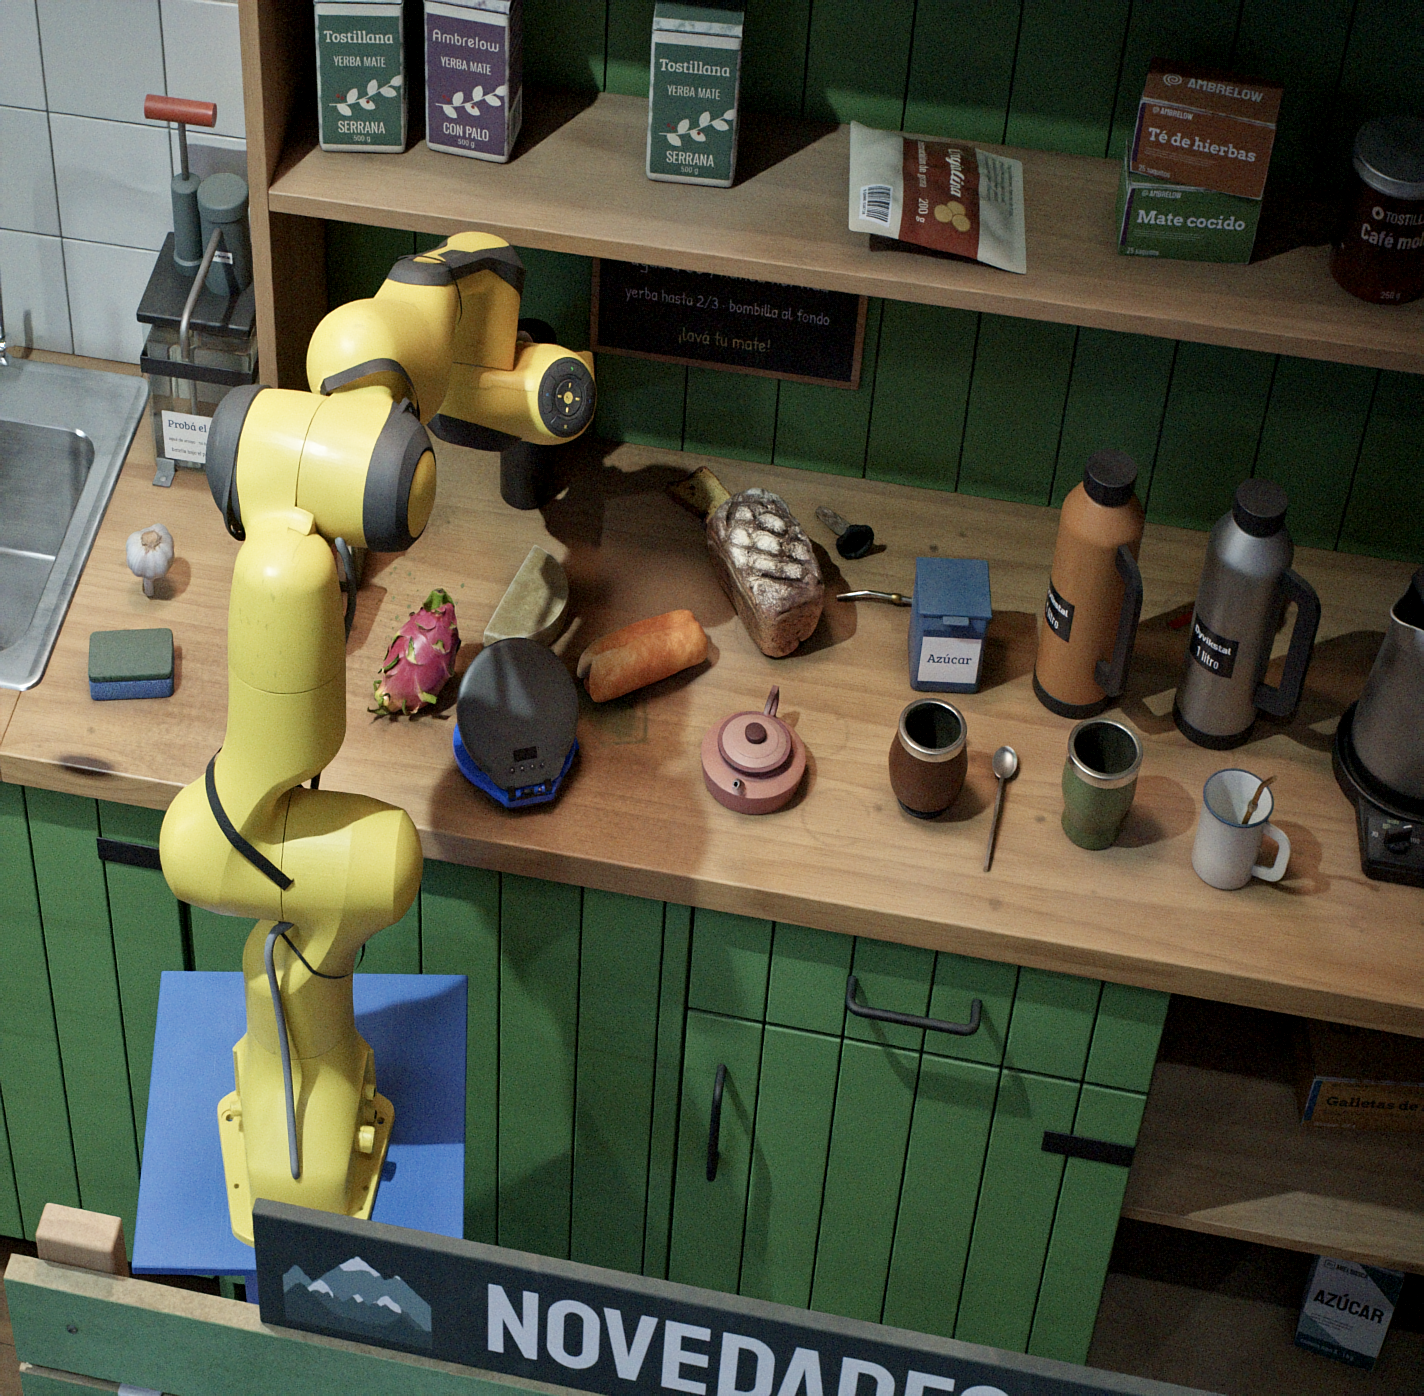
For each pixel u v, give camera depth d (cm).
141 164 331.8
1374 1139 327.2
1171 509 327.5
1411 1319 358.6
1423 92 288.4
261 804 262.2
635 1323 176.6
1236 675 300.7
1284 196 296.8
